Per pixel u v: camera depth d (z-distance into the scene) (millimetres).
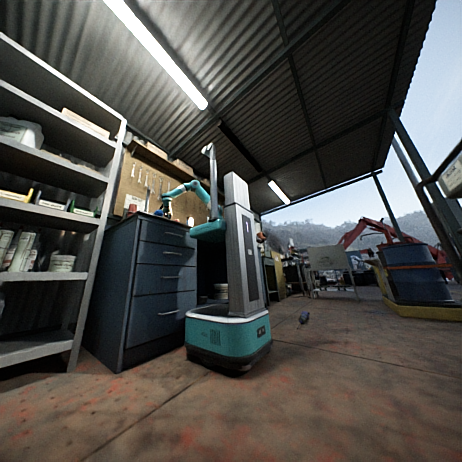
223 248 2221
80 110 1339
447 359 831
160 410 566
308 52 1512
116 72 1517
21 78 1119
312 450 421
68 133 1189
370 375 721
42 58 1384
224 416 532
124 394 652
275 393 630
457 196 566
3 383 753
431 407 541
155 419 530
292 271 4082
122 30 1283
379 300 2707
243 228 1044
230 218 1046
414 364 795
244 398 609
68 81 1142
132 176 1784
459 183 523
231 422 509
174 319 1090
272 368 802
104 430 496
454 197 577
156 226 1146
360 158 2966
